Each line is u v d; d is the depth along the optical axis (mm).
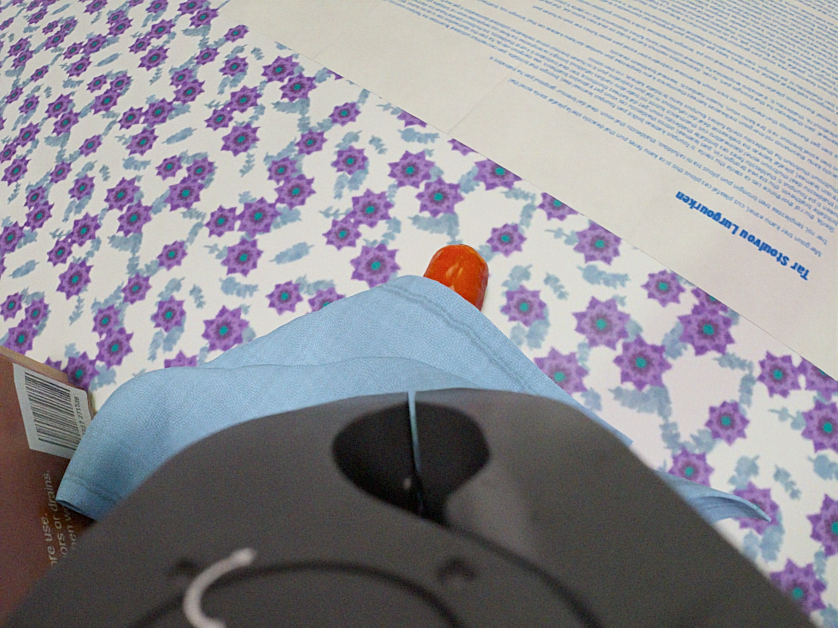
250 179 270
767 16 268
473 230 239
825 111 238
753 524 175
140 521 52
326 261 244
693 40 267
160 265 257
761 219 220
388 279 235
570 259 226
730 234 220
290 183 265
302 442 73
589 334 212
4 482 153
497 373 198
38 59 355
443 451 94
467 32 291
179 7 347
